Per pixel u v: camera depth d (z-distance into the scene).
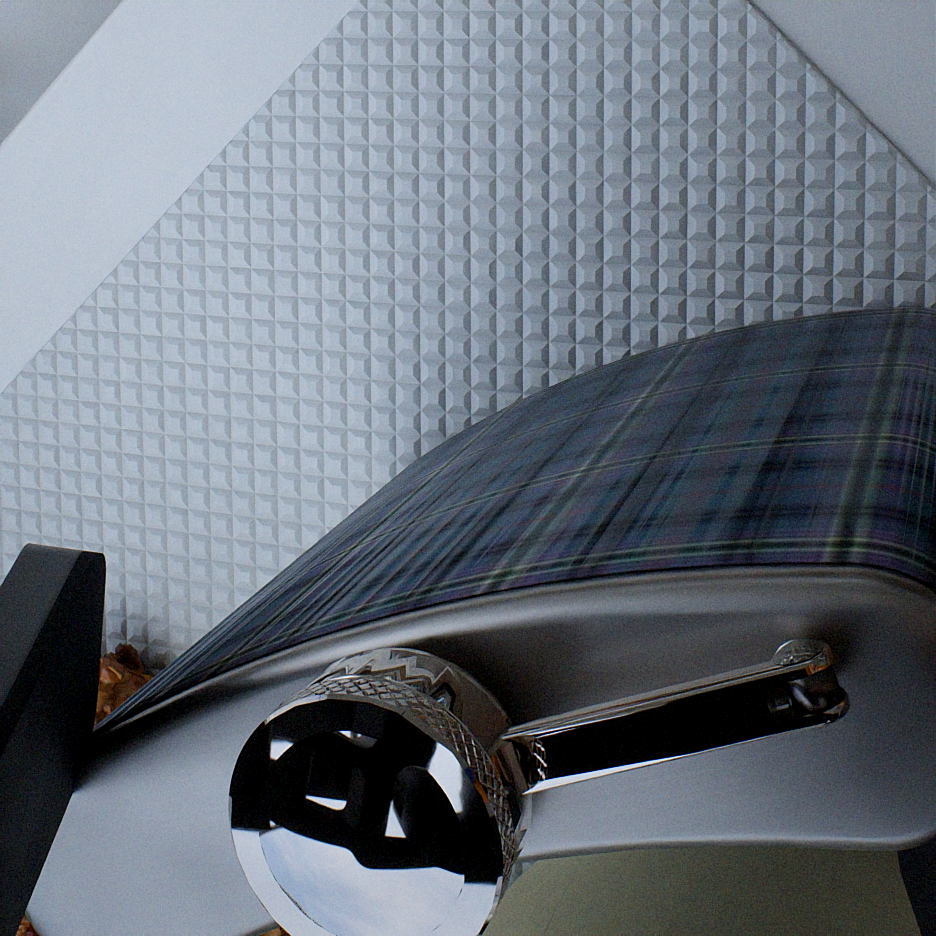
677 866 0.204
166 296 0.244
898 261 0.205
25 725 0.115
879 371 0.170
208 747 0.131
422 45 0.226
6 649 0.120
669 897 0.197
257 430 0.241
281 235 0.236
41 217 0.253
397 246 0.230
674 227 0.215
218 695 0.130
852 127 0.206
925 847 0.133
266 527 0.241
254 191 0.237
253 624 0.149
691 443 0.154
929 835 0.110
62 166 0.251
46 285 0.254
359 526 0.179
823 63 0.207
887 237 0.205
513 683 0.121
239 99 0.239
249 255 0.239
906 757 0.110
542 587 0.122
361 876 0.111
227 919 0.132
